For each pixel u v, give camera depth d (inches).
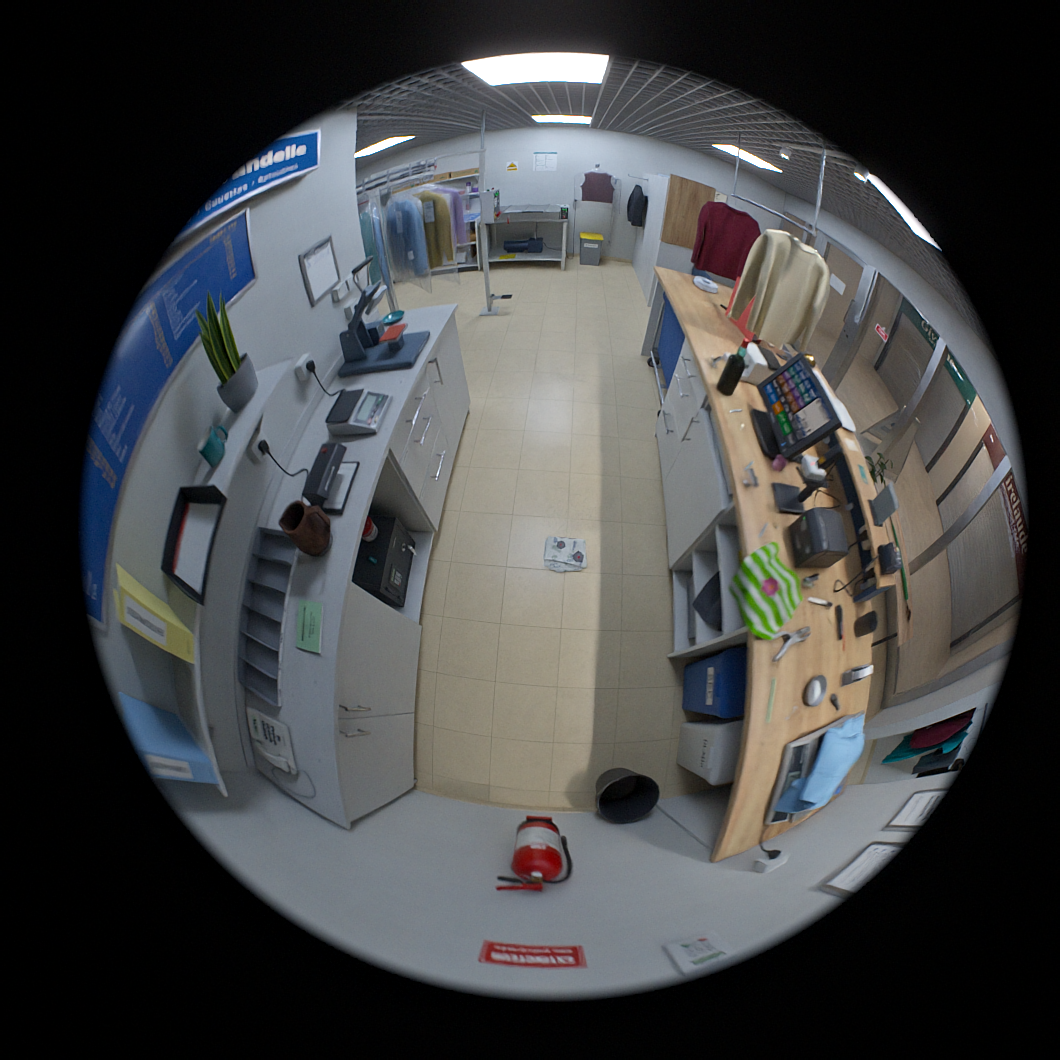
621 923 8.59
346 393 43.28
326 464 35.49
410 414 51.19
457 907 10.75
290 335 33.19
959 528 25.64
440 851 24.76
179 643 9.85
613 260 147.67
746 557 36.72
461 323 111.84
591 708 61.22
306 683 28.74
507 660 65.04
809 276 32.91
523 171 88.67
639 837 33.82
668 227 80.83
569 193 104.84
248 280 15.49
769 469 41.89
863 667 26.06
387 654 46.82
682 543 62.78
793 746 24.33
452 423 74.55
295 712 26.69
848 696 27.23
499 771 54.65
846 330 75.77
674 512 68.69
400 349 49.70
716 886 11.64
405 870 16.14
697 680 55.96
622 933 6.33
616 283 131.35
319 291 35.06
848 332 74.82
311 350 40.64
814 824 14.86
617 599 70.84
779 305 43.21
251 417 22.56
